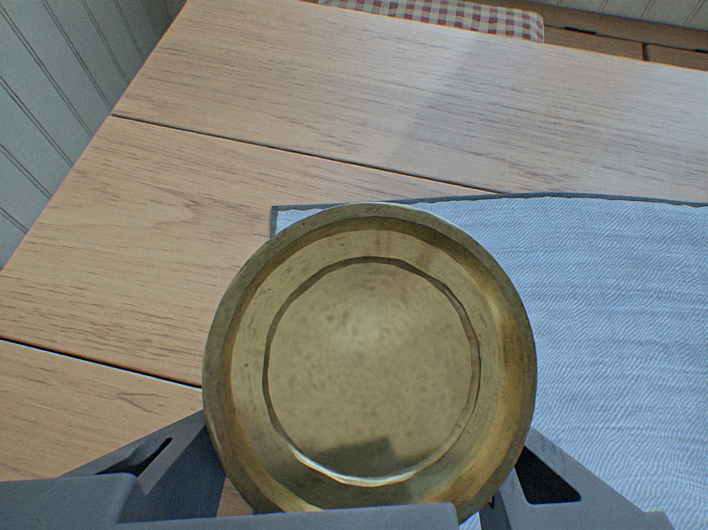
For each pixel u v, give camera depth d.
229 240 0.280
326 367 0.090
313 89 0.345
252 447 0.084
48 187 0.864
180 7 1.089
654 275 0.277
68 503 0.075
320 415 0.089
